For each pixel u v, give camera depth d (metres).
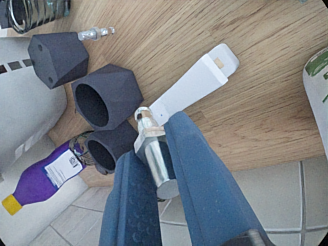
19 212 0.531
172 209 0.276
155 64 0.250
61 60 0.273
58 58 0.268
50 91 0.380
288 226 0.144
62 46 0.272
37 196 0.429
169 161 0.065
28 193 0.412
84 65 0.320
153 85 0.271
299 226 0.136
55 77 0.280
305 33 0.144
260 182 0.215
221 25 0.181
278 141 0.211
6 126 0.290
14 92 0.308
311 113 0.174
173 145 0.060
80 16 0.278
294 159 0.209
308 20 0.137
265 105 0.199
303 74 0.153
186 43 0.212
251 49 0.178
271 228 0.154
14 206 0.381
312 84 0.118
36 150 0.638
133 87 0.275
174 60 0.232
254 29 0.167
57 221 0.554
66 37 0.282
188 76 0.170
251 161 0.246
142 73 0.271
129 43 0.256
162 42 0.228
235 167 0.267
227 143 0.253
